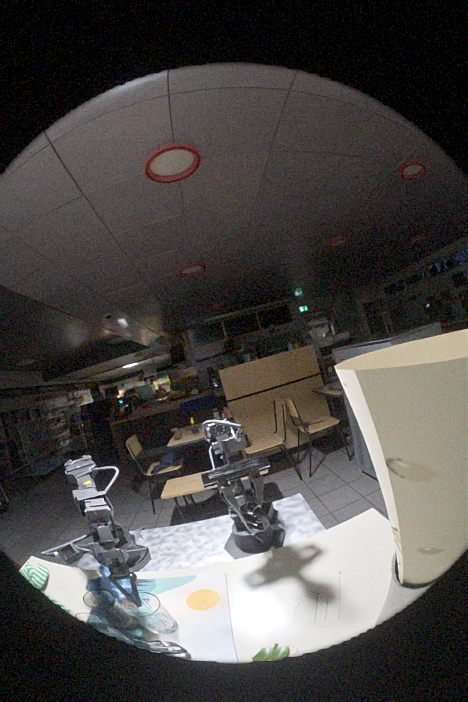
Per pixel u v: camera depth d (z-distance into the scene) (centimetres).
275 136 111.1
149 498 276.2
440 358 20.1
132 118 71.3
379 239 326.9
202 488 183.3
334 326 751.8
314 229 265.5
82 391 1092.0
